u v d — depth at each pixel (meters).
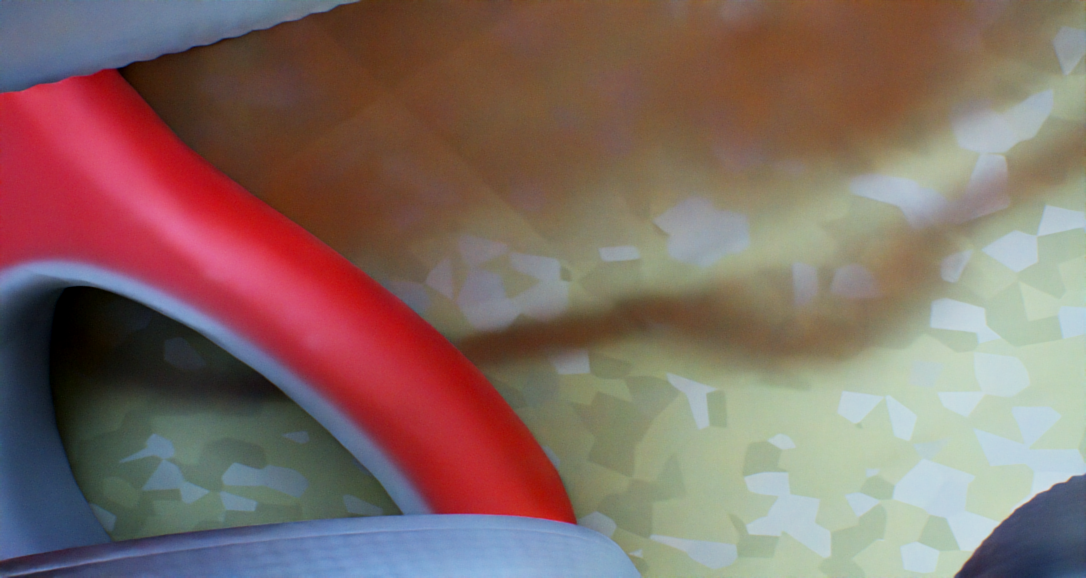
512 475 0.131
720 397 0.134
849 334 0.131
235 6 0.076
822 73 0.124
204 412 0.144
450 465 0.129
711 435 0.136
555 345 0.135
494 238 0.134
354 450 0.130
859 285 0.129
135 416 0.146
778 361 0.132
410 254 0.136
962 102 0.122
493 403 0.133
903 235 0.127
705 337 0.132
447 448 0.129
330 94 0.132
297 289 0.128
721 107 0.126
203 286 0.128
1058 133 0.122
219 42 0.133
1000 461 0.132
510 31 0.127
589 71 0.127
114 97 0.129
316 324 0.128
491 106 0.130
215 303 0.128
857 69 0.123
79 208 0.128
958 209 0.125
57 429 0.148
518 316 0.135
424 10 0.128
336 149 0.133
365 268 0.136
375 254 0.136
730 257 0.130
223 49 0.133
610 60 0.127
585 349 0.135
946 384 0.130
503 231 0.133
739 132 0.126
